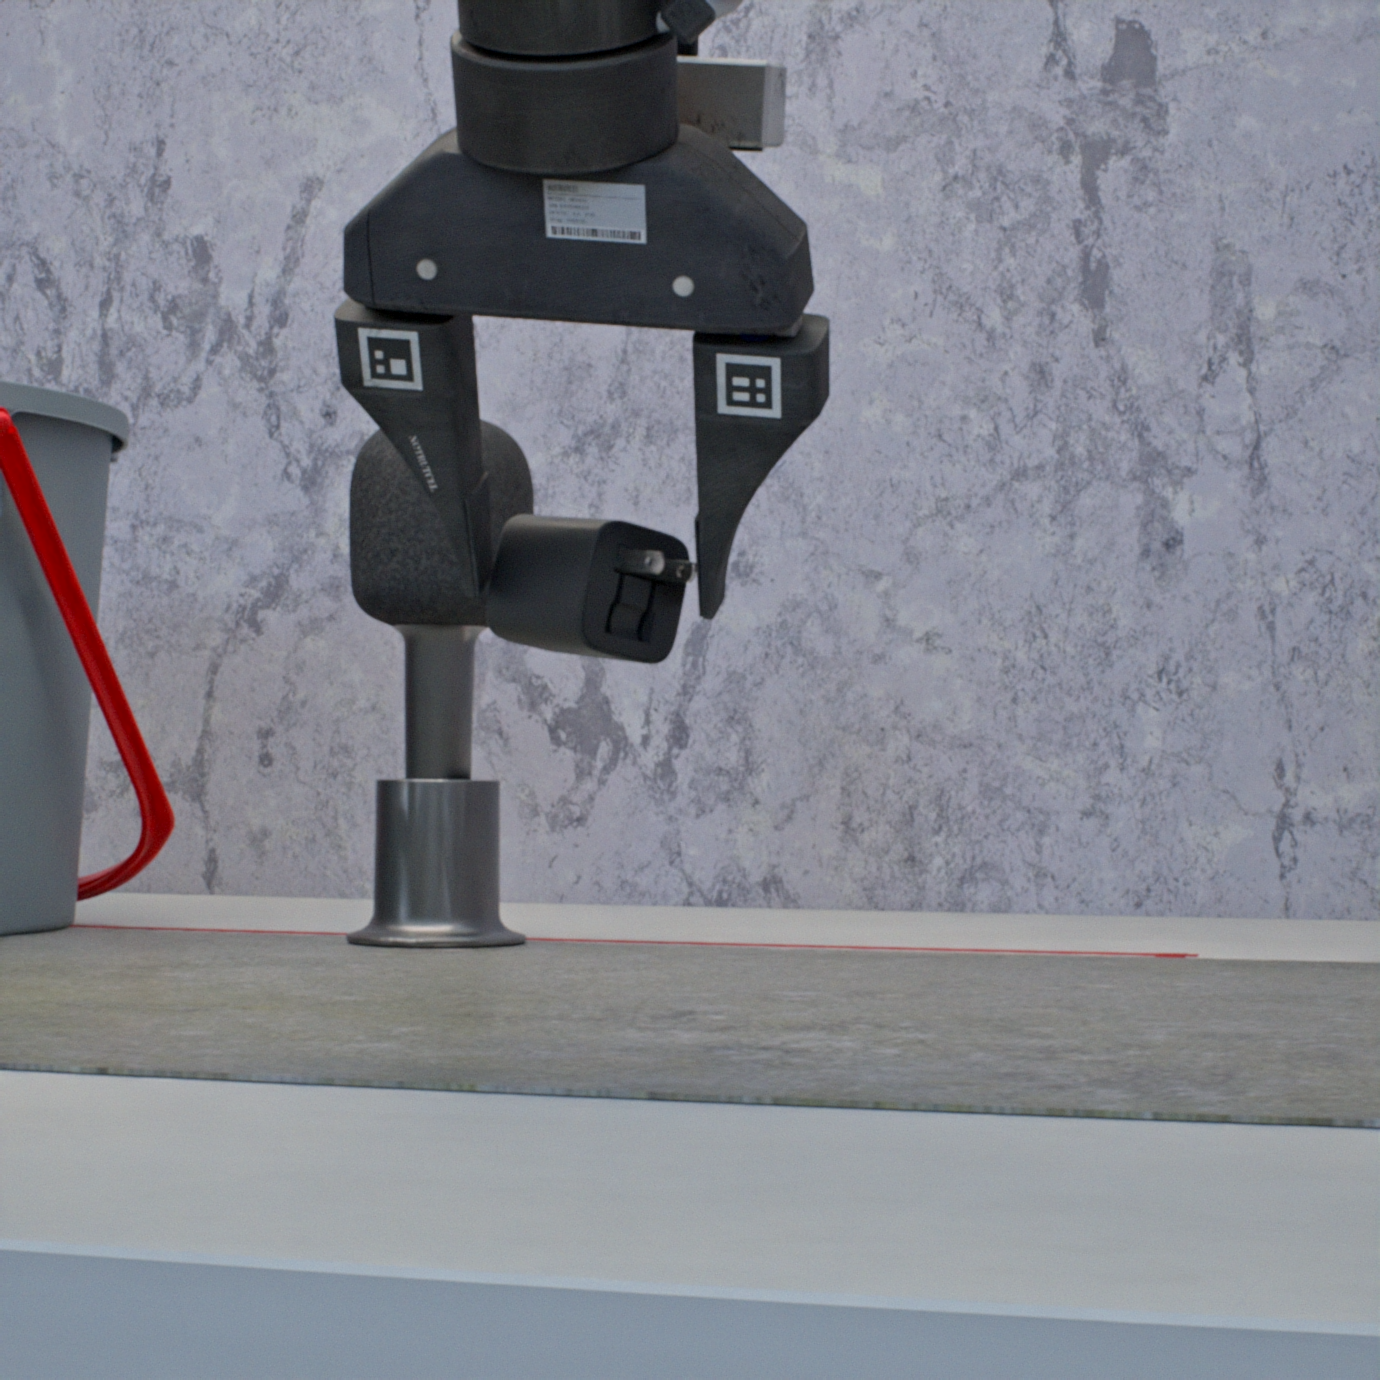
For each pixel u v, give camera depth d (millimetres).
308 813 1651
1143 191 1528
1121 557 1524
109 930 1253
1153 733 1515
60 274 1712
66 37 1719
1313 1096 636
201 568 1677
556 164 666
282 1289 422
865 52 1576
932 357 1558
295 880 1651
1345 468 1492
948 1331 394
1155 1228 460
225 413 1677
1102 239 1534
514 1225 458
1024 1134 581
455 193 689
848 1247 440
